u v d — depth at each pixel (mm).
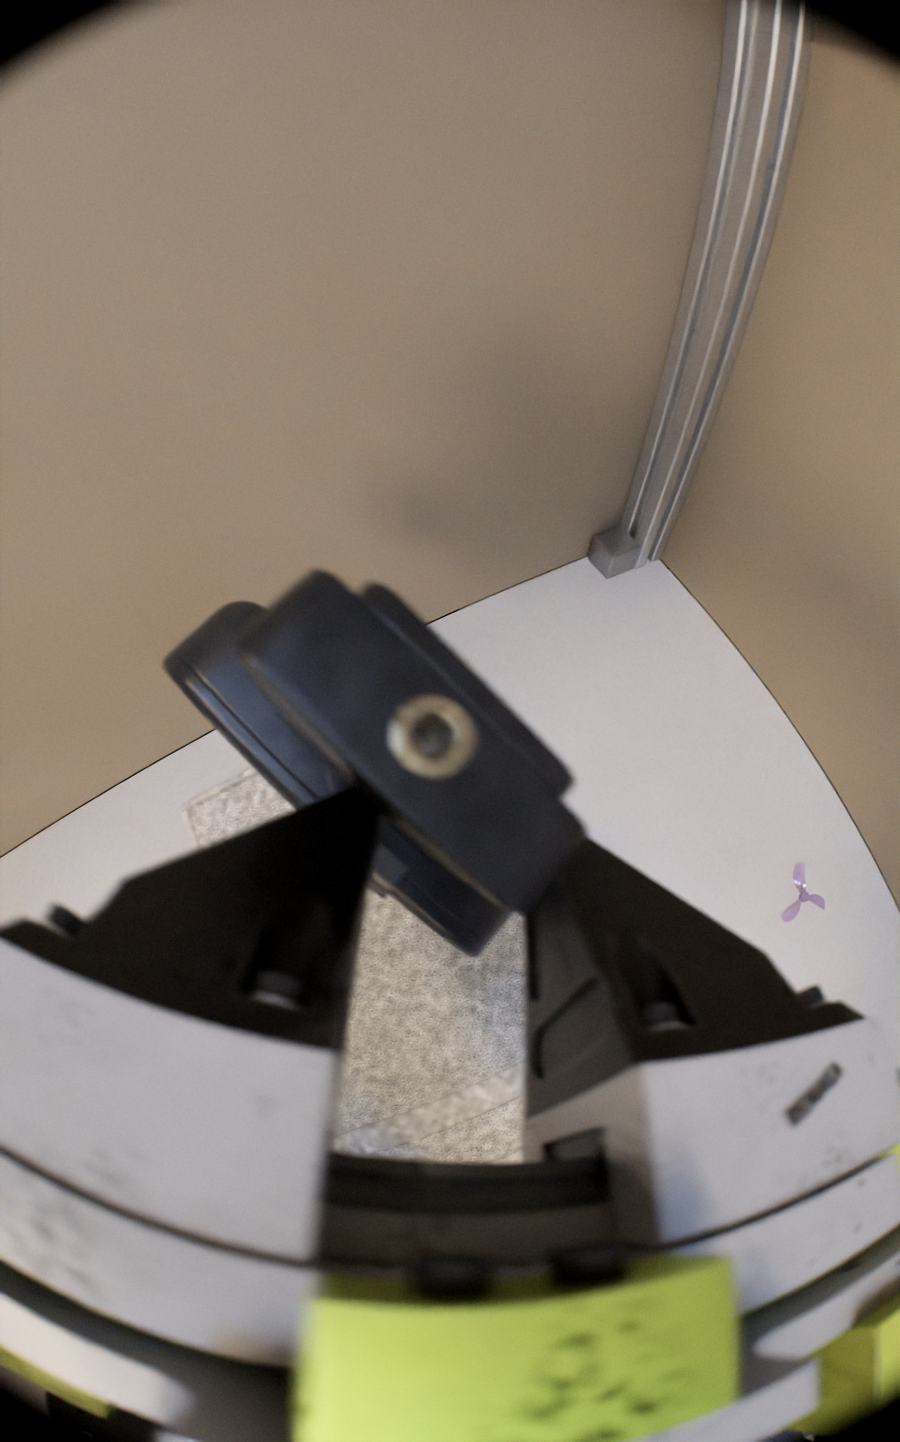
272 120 78
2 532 175
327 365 212
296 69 56
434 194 141
